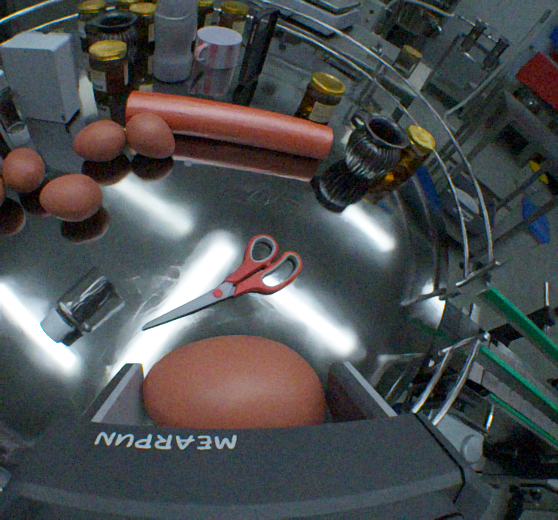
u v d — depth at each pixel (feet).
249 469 0.180
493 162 8.399
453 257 5.810
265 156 1.624
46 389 0.894
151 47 1.847
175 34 1.418
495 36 7.885
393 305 1.441
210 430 0.215
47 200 1.004
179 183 1.404
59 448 0.170
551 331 5.943
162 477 0.165
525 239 4.817
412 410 1.118
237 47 1.807
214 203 1.408
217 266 1.281
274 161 1.625
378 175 1.681
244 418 0.340
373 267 1.502
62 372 0.938
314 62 2.279
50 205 1.014
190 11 1.335
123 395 0.326
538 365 5.351
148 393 0.370
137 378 0.384
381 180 1.808
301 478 0.174
